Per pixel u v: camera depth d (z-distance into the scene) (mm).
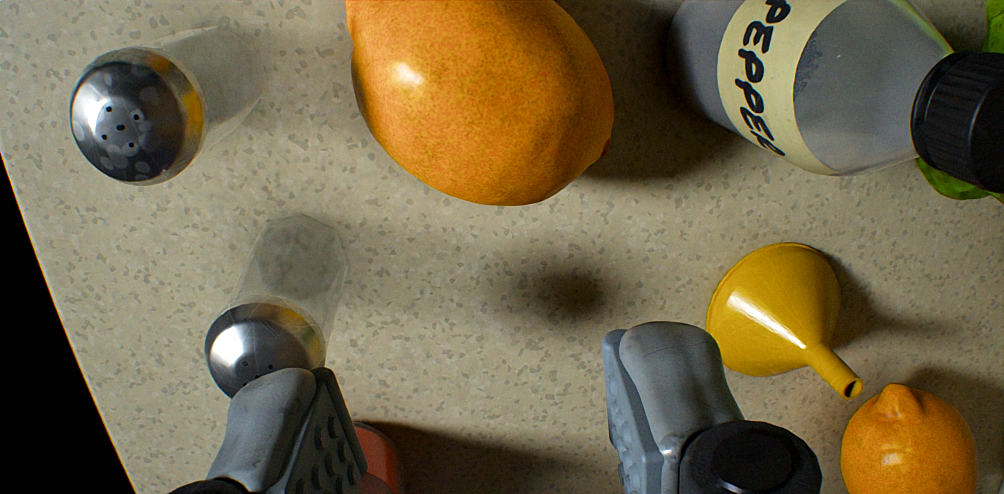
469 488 339
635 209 288
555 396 322
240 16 233
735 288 301
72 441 1312
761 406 345
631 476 65
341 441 80
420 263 284
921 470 299
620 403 73
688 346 72
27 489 1347
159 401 294
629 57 261
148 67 158
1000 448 399
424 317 295
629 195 285
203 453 309
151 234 262
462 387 312
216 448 309
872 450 316
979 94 124
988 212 317
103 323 274
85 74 157
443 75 187
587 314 306
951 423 305
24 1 217
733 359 314
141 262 266
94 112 156
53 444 1309
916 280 327
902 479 303
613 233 291
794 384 343
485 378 312
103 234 258
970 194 237
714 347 73
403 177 268
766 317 292
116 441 300
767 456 56
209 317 280
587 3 250
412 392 310
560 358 313
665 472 61
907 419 308
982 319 347
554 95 195
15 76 227
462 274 289
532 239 287
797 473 54
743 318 299
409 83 189
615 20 254
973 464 303
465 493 340
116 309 272
